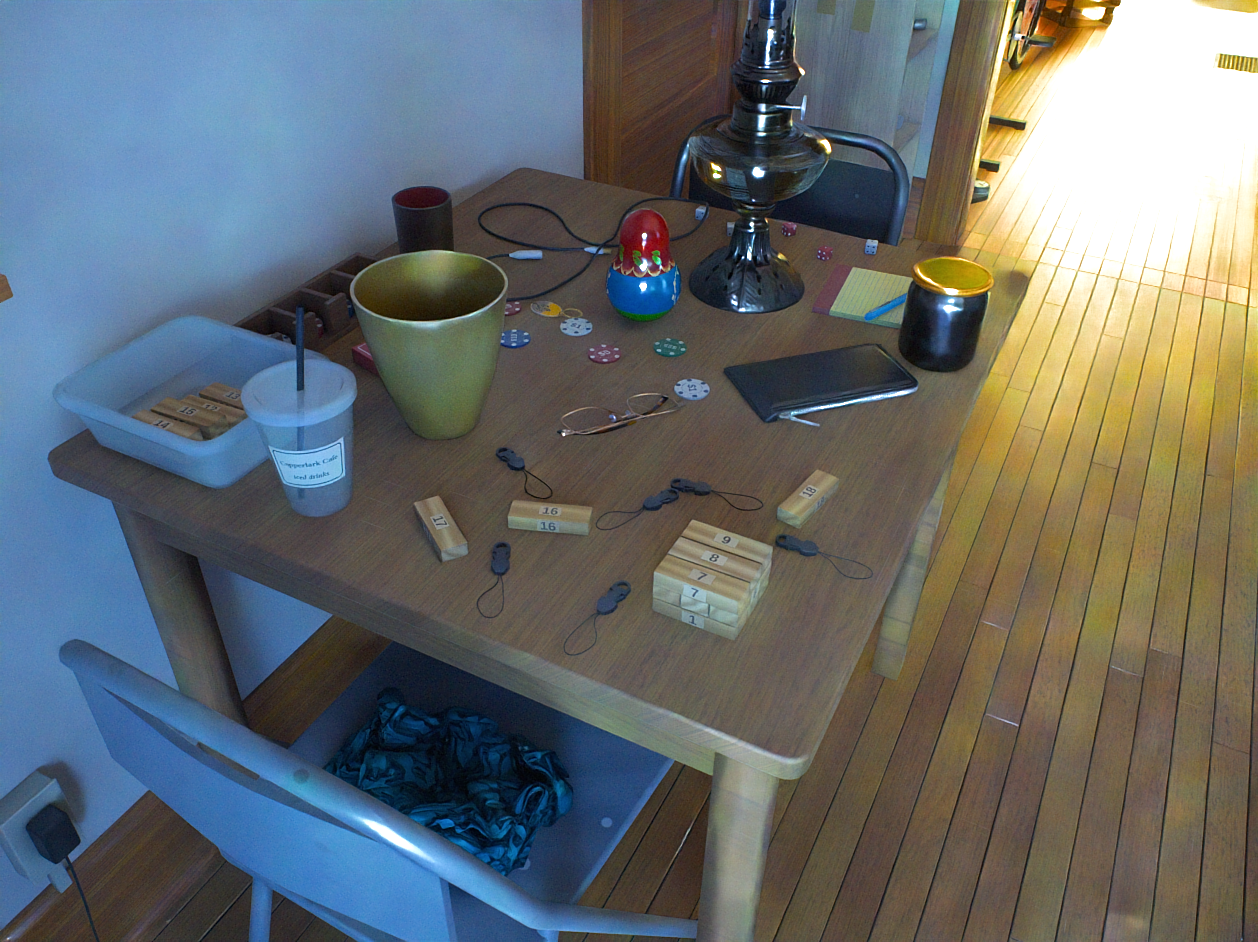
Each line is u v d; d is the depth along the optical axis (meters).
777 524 0.971
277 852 0.770
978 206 3.456
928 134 3.076
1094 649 1.865
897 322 1.268
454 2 1.476
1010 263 3.116
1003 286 1.367
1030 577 2.013
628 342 1.234
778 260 1.319
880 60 2.648
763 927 1.437
